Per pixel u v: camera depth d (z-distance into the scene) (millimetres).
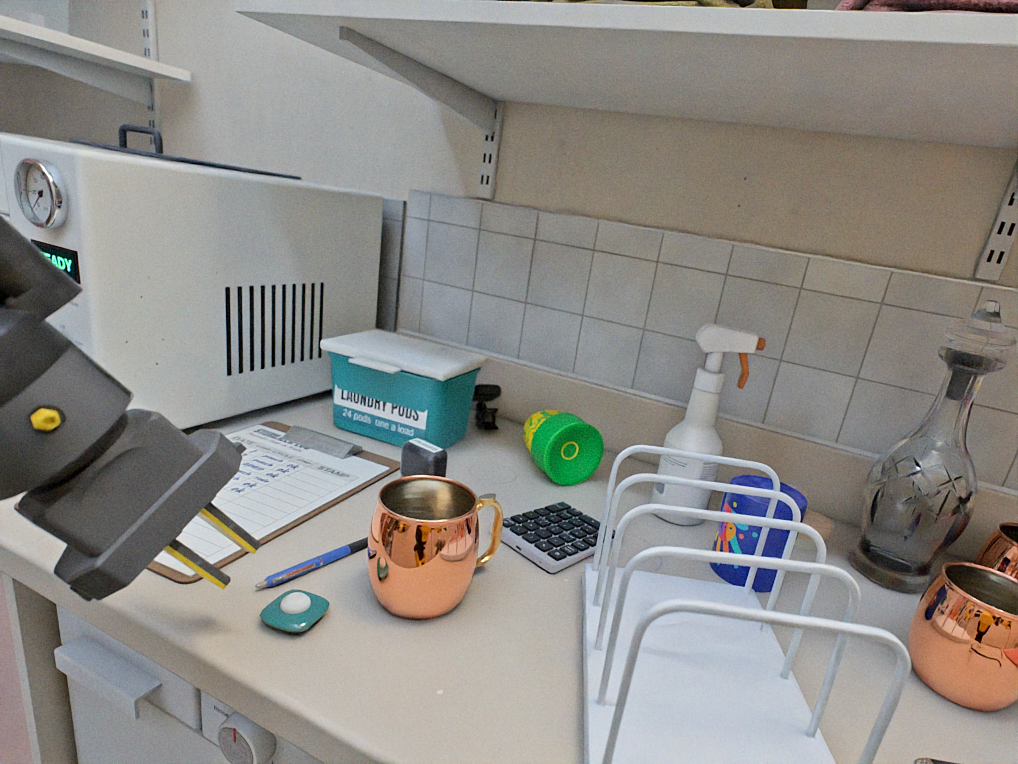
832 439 814
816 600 624
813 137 748
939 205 712
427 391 782
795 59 479
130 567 355
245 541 425
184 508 376
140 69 1056
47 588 499
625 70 599
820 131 744
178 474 374
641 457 922
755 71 529
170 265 683
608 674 409
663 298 863
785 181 772
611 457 920
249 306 794
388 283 1052
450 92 787
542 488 778
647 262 860
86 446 320
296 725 402
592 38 512
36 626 620
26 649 617
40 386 303
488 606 532
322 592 514
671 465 724
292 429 789
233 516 593
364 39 634
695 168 813
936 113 568
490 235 950
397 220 1014
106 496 344
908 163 715
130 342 665
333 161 1050
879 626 596
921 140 689
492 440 909
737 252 807
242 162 1135
